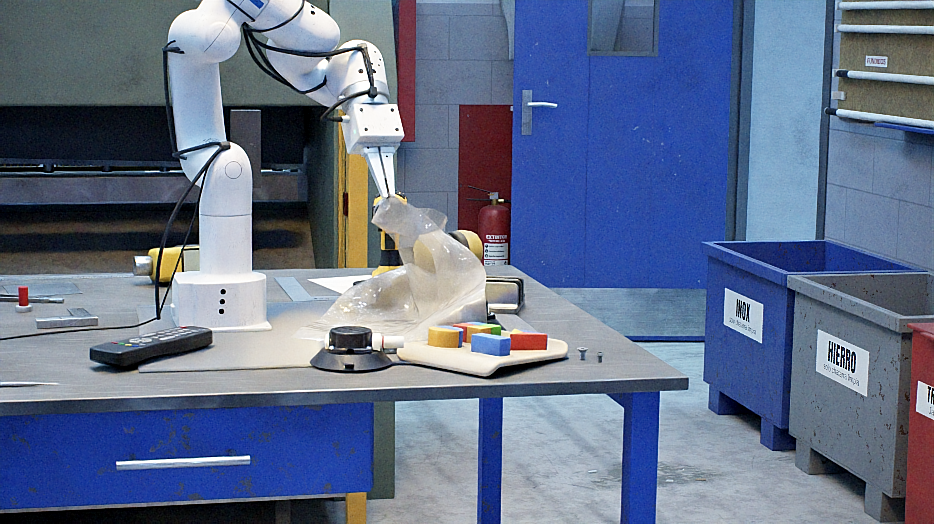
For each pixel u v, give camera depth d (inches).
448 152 282.98
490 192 281.25
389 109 95.93
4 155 186.59
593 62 262.89
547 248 267.30
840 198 225.68
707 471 192.76
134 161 191.49
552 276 268.06
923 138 201.85
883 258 209.98
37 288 108.37
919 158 202.98
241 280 94.32
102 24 169.29
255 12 93.05
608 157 265.38
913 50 202.97
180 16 95.28
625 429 86.44
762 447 204.06
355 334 84.77
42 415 78.48
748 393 209.61
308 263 191.16
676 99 264.37
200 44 91.75
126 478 79.86
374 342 85.51
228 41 92.14
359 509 165.70
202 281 93.83
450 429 211.07
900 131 207.82
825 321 186.14
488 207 280.78
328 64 97.80
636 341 271.28
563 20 261.64
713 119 265.13
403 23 267.07
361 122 94.63
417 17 278.15
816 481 189.04
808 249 226.05
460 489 184.03
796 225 276.10
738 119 267.58
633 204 266.76
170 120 97.28
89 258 186.67
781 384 198.99
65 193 178.21
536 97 263.38
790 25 270.32
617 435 209.13
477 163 283.94
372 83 95.29
